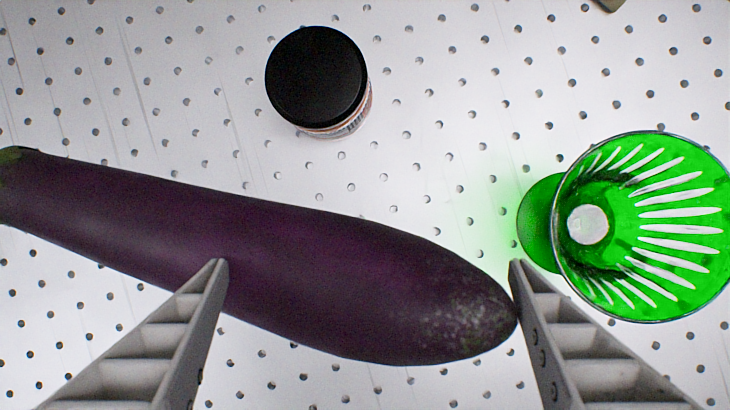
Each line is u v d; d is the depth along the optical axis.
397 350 0.190
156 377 0.157
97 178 0.230
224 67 0.477
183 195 0.224
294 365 0.469
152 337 0.171
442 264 0.191
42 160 0.238
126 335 0.166
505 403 0.457
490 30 0.462
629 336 0.451
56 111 0.490
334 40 0.390
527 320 0.180
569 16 0.458
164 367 0.156
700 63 0.450
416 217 0.464
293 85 0.392
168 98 0.480
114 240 0.221
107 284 0.481
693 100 0.450
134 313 0.479
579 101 0.456
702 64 0.450
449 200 0.462
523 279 0.191
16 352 0.486
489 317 0.179
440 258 0.194
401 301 0.187
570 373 0.154
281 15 0.474
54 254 0.485
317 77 0.391
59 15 0.487
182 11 0.480
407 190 0.465
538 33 0.459
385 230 0.206
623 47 0.454
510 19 0.461
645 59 0.453
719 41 0.449
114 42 0.483
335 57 0.390
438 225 0.463
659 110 0.452
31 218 0.231
